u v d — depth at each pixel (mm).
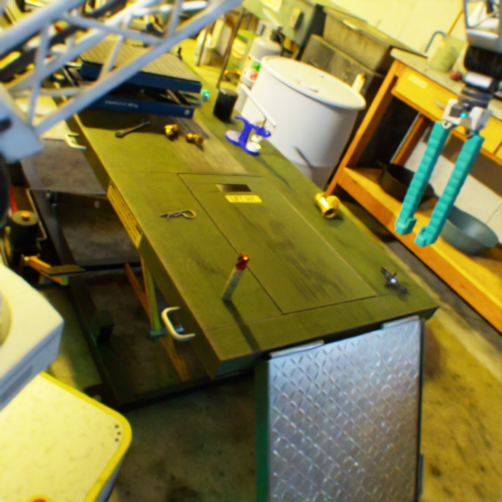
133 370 1404
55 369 1313
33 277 1523
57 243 1624
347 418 1029
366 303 1123
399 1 3103
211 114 1742
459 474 1546
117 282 1671
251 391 1504
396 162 3080
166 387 1338
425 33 2973
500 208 2681
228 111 1729
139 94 1629
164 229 1061
